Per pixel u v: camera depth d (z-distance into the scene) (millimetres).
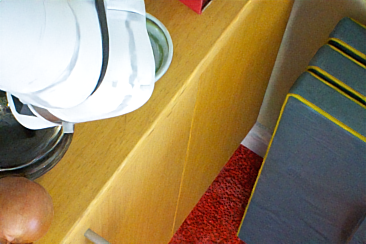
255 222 1872
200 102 1370
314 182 1598
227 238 1999
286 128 1512
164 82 1149
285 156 1586
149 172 1337
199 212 2015
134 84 838
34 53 674
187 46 1167
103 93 829
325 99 1425
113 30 833
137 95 844
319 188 1604
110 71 826
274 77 1815
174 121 1290
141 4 859
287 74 1780
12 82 692
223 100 1510
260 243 1939
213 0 1191
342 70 1443
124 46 833
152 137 1233
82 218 1088
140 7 857
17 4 638
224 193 2032
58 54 704
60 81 732
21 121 944
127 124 1128
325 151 1496
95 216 1211
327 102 1424
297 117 1465
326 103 1423
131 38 839
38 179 1098
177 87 1148
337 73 1441
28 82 704
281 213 1769
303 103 1427
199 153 1592
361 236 1651
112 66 826
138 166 1259
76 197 1094
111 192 1212
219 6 1188
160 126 1158
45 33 677
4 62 653
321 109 1421
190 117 1364
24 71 683
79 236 1199
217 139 1664
